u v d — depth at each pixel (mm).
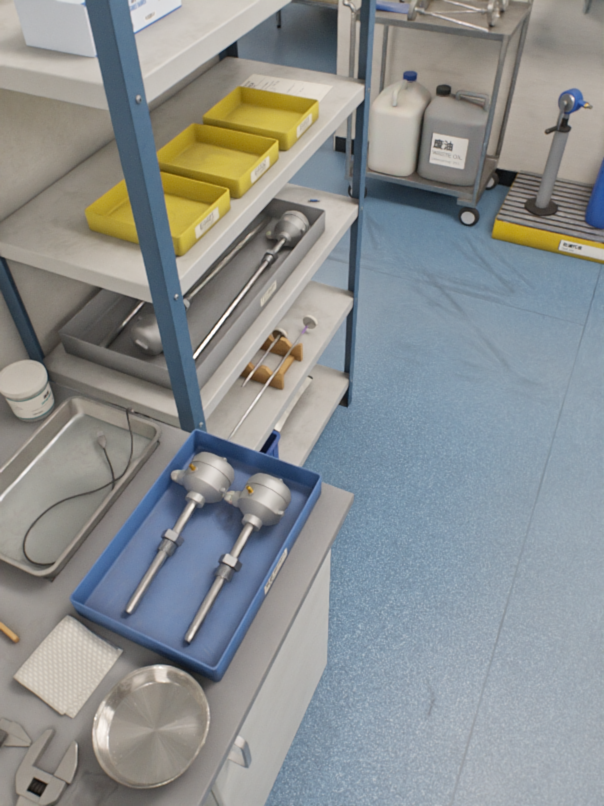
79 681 945
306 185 3489
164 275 1046
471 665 1800
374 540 2063
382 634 1862
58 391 1336
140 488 1173
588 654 1814
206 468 1097
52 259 1149
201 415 1325
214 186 1220
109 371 1414
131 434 1212
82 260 1140
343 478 2223
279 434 1992
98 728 874
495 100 2731
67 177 1329
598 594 1930
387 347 2647
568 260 3009
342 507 1138
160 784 822
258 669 956
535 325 2718
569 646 1830
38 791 847
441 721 1706
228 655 939
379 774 1627
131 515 1077
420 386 2500
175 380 1232
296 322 1997
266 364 1878
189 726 895
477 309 2793
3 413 1298
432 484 2200
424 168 3183
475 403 2438
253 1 1053
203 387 1377
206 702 888
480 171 2959
